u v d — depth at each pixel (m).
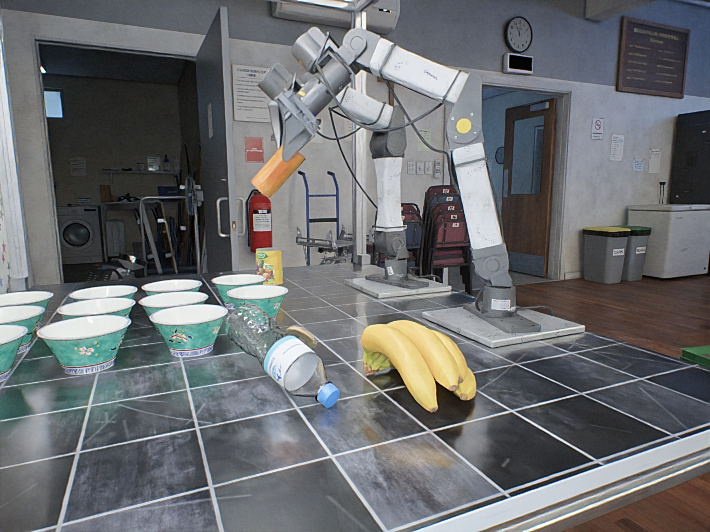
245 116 3.705
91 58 6.195
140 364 0.733
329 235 2.314
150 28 3.363
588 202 5.439
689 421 0.541
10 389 0.643
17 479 0.440
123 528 0.374
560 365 0.716
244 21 3.618
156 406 0.587
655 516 1.481
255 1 3.632
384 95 4.189
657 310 4.016
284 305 1.110
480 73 4.579
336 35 3.933
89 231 6.849
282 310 1.063
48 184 3.237
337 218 3.859
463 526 0.389
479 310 0.954
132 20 3.311
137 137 7.544
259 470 0.450
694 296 4.535
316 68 0.917
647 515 1.486
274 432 0.521
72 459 0.472
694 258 5.425
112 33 3.272
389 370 0.700
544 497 0.425
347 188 4.163
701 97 6.020
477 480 0.432
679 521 1.459
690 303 4.256
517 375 0.678
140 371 0.704
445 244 3.894
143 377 0.681
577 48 5.049
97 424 0.543
